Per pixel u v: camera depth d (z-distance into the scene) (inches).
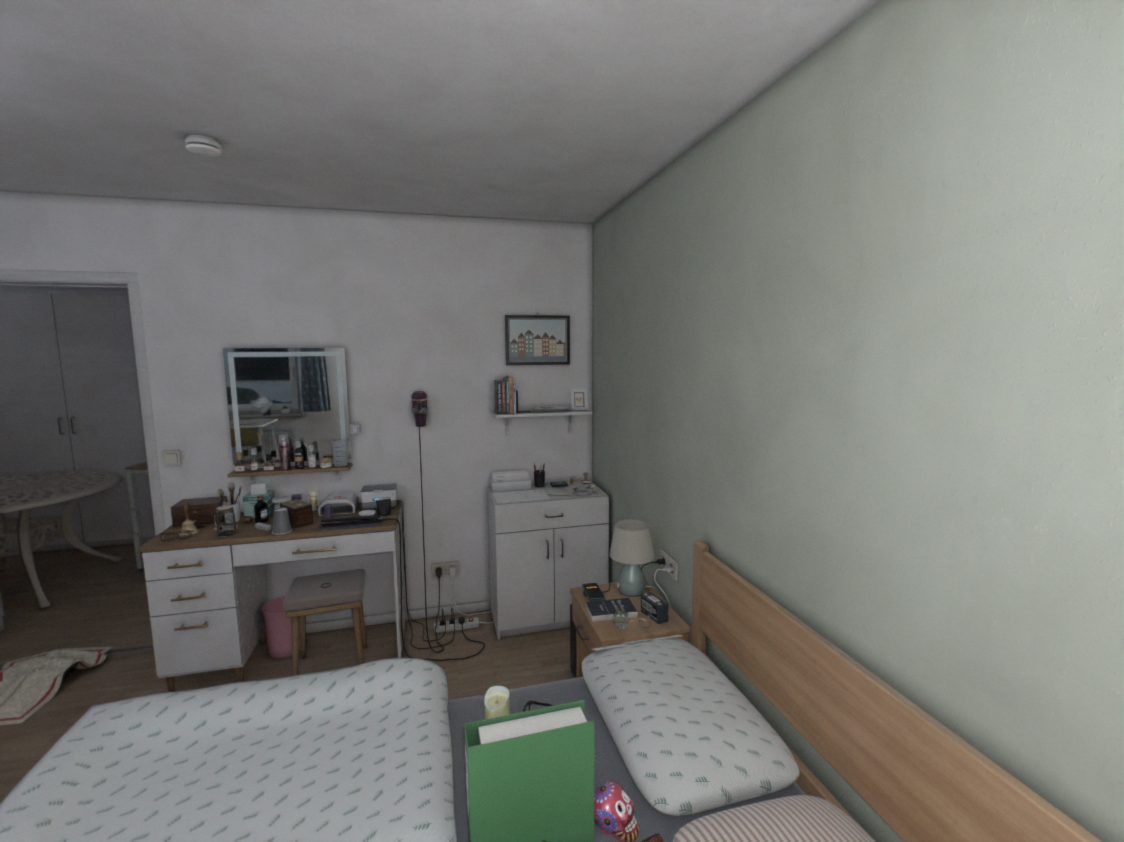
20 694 95.98
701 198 74.97
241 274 107.82
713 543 75.37
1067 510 32.83
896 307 44.31
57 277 100.24
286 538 99.00
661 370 90.28
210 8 45.27
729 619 68.58
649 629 79.49
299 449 111.54
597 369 125.30
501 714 60.37
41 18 46.49
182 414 108.31
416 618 125.50
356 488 118.78
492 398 123.96
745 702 59.46
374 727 57.70
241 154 79.07
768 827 43.44
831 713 51.08
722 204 69.72
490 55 52.78
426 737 56.09
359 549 102.69
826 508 53.18
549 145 76.29
